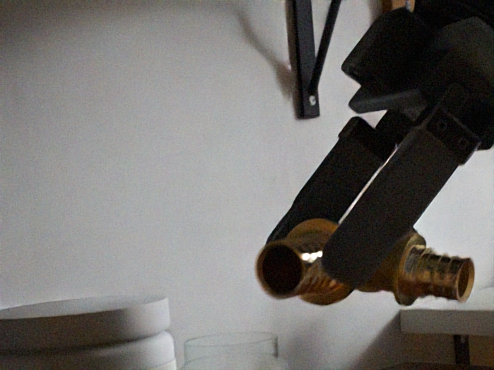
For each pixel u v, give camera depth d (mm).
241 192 858
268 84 891
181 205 808
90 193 743
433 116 389
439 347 1060
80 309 515
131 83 778
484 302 1008
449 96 392
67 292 724
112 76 765
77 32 743
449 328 977
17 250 696
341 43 970
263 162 880
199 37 833
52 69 725
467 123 419
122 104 770
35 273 705
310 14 930
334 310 939
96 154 749
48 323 506
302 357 903
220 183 841
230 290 842
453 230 1092
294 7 918
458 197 1103
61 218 723
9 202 693
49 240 715
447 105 391
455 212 1097
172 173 803
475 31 399
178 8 818
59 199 723
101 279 746
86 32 749
